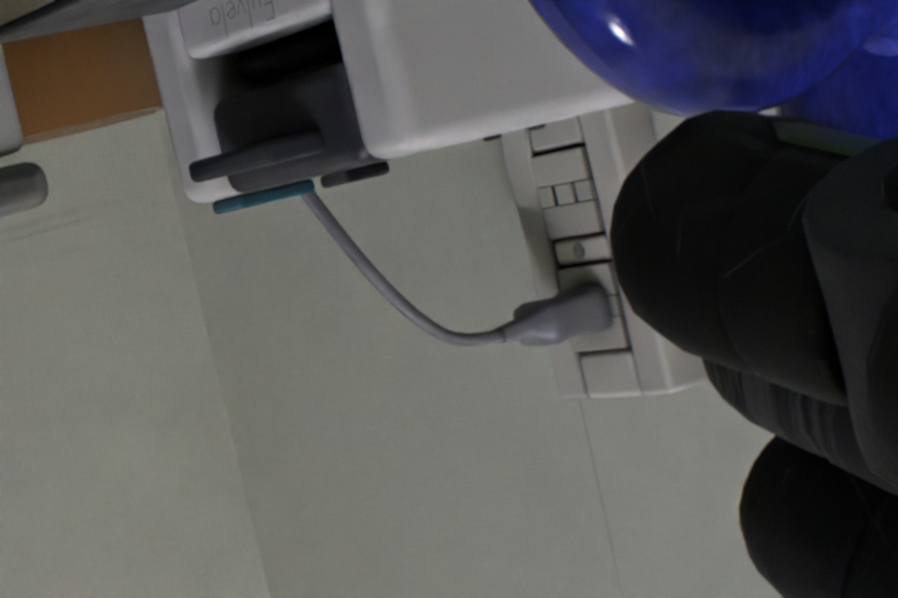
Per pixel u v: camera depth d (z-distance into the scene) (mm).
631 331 824
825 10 188
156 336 1145
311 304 1063
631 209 105
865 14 190
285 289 1080
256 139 589
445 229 953
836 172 96
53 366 1115
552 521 933
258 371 1122
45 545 1105
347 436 1062
